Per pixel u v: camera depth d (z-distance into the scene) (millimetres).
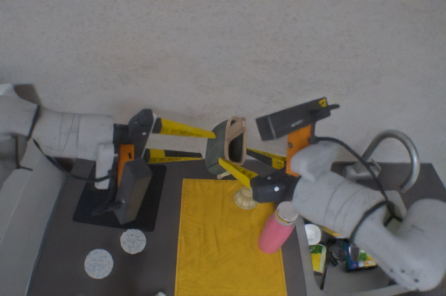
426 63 603
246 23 546
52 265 614
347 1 492
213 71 648
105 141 343
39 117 293
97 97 692
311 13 523
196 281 640
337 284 815
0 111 251
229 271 665
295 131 316
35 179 658
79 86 656
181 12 520
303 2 503
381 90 691
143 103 721
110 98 699
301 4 507
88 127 331
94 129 334
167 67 632
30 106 293
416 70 626
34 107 297
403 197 863
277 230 586
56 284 580
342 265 866
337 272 847
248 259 692
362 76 655
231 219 774
